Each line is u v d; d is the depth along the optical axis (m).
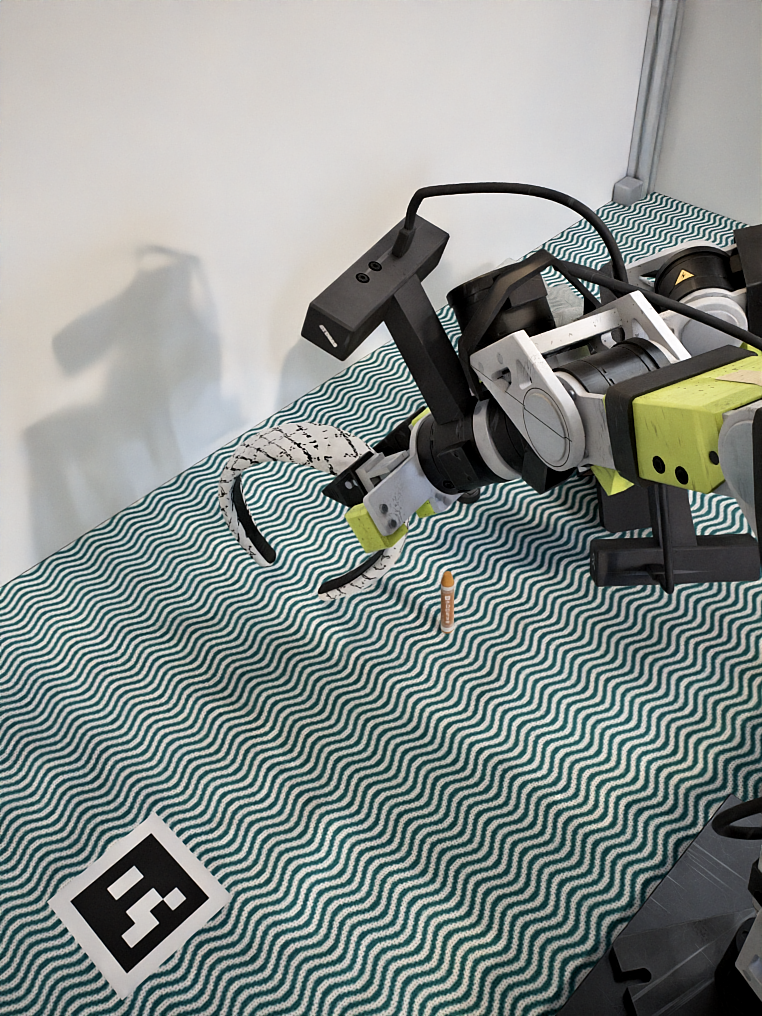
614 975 0.571
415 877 0.656
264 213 0.874
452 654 0.787
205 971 0.618
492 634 0.799
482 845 0.670
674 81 1.218
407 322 0.562
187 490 0.941
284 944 0.628
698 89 1.201
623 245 1.229
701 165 1.253
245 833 0.684
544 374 0.476
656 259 0.680
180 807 0.701
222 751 0.732
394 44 0.889
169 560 0.876
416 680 0.770
